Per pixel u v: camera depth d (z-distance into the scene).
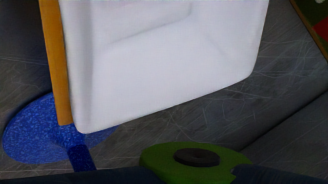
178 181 0.108
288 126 0.579
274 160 0.578
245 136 0.580
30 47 0.409
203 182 0.108
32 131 0.459
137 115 0.397
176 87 0.401
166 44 0.403
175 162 0.113
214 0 0.384
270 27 0.481
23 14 0.387
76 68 0.346
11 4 0.379
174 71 0.402
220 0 0.381
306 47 0.516
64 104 0.388
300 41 0.507
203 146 0.120
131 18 0.382
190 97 0.403
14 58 0.411
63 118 0.397
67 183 0.104
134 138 0.521
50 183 0.104
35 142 0.468
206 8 0.393
